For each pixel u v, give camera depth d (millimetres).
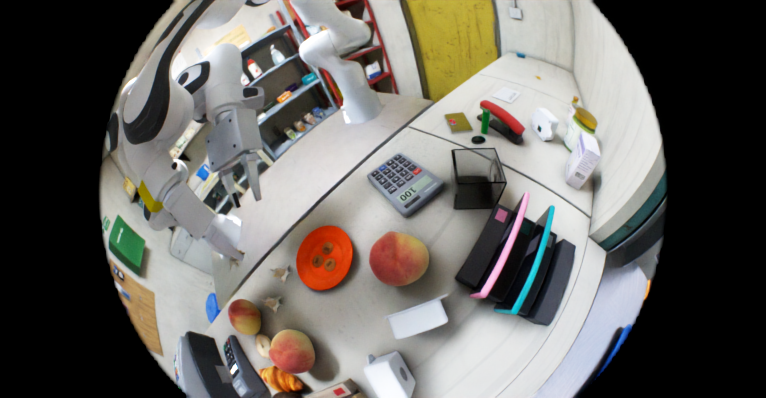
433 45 1303
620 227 84
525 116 376
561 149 279
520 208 182
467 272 197
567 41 341
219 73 175
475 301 200
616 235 95
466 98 495
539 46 569
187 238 964
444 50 1275
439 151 387
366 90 578
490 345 150
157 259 548
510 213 220
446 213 297
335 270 288
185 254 959
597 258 130
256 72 976
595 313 75
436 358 165
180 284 710
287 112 1713
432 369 154
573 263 157
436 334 188
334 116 783
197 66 131
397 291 244
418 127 462
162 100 57
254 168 252
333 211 375
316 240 332
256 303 283
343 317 237
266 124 1606
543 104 386
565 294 138
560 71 518
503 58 707
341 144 607
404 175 353
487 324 172
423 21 1117
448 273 238
